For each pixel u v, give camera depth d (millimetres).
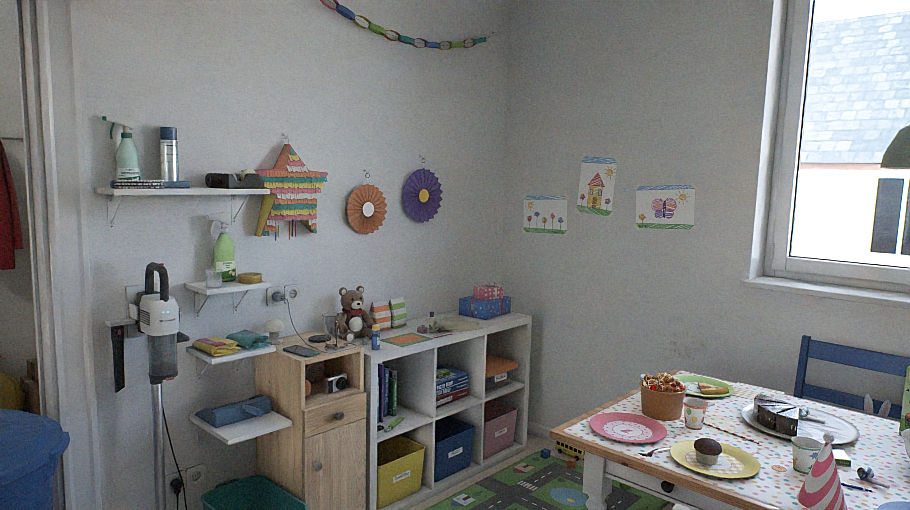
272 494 2545
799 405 2120
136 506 2334
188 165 2339
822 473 1481
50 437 1842
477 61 3425
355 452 2580
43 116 1978
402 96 3062
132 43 2154
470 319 3270
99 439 2214
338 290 2906
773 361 2752
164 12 2219
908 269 2522
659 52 2998
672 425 1965
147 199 2245
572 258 3423
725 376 2901
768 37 2666
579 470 3249
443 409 3012
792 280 2803
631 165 3142
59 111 2008
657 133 3036
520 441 3462
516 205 3658
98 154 2115
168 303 2121
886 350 2462
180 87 2287
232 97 2435
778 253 2846
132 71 2164
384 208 3032
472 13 3357
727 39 2781
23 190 3768
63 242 2057
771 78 2723
